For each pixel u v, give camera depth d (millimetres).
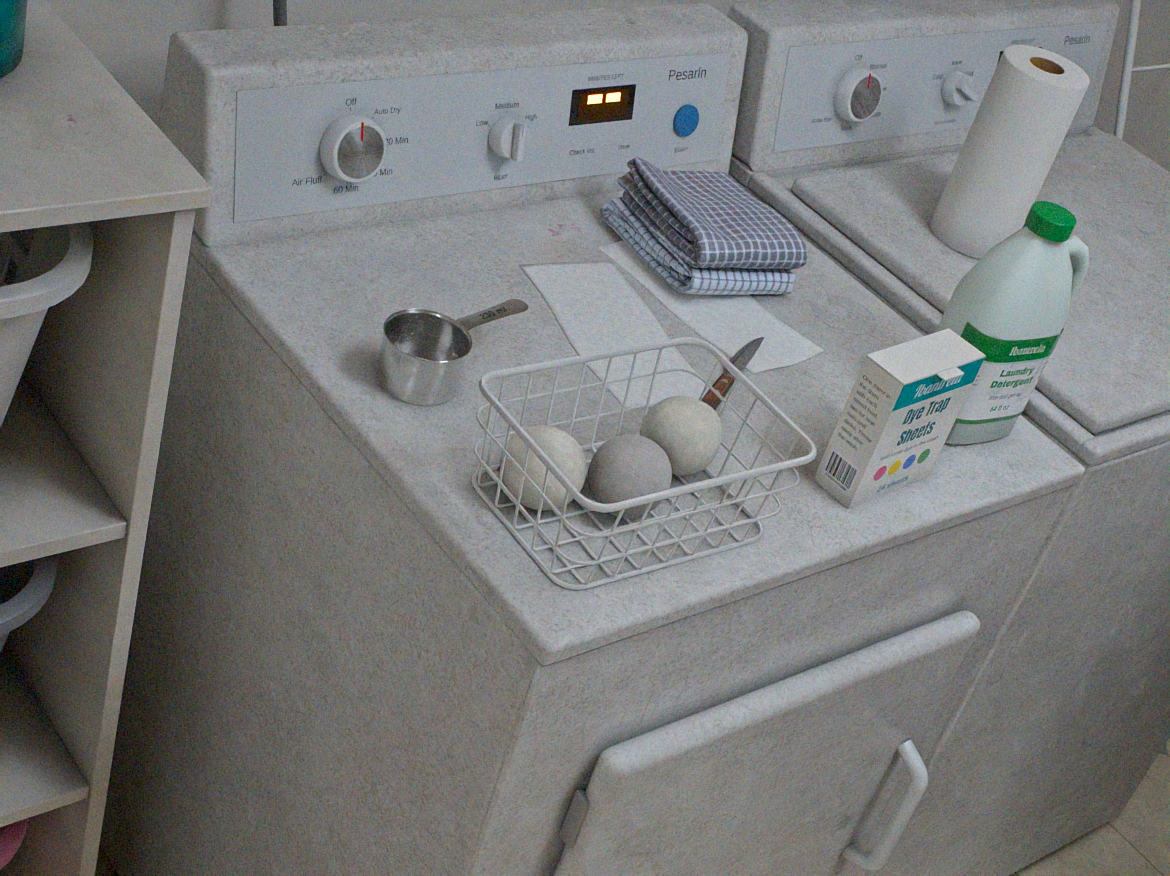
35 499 1526
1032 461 1733
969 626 1748
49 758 1742
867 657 1664
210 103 1598
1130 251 2151
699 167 2029
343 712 1609
